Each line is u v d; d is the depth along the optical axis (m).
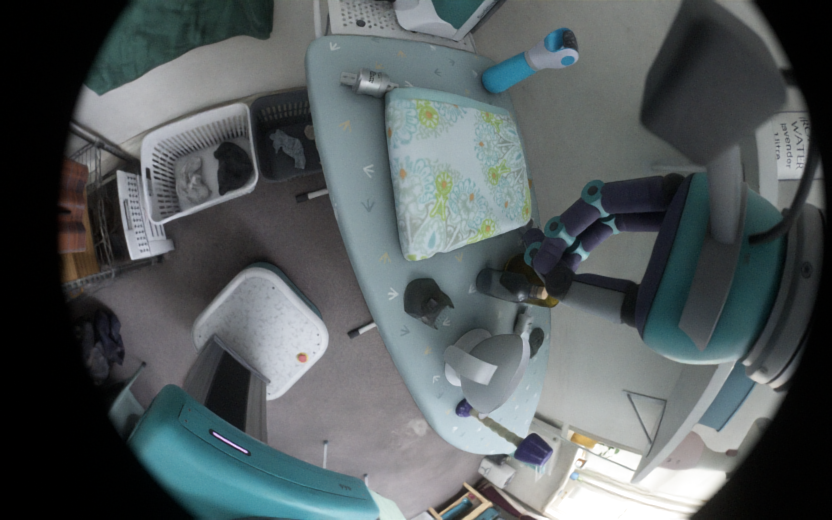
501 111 0.302
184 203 0.565
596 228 0.111
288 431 0.731
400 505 1.038
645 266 0.302
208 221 0.642
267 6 0.231
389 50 0.239
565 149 0.370
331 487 0.131
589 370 0.439
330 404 0.902
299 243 0.894
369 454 0.980
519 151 0.310
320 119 0.198
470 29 0.299
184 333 0.517
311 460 0.757
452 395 0.294
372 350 1.075
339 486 0.141
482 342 0.275
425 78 0.272
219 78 0.396
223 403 0.295
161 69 0.201
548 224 0.120
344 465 0.867
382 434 1.054
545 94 0.359
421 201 0.221
